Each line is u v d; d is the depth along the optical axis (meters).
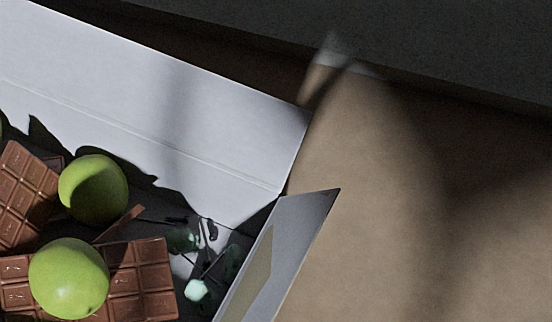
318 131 1.140
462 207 1.098
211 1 1.195
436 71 1.156
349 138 1.137
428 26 1.188
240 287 0.911
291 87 1.169
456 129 1.148
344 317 1.029
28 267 0.949
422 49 1.171
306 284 1.046
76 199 1.020
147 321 0.953
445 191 1.107
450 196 1.104
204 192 1.037
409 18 1.193
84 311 0.900
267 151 0.978
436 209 1.096
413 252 1.069
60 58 1.020
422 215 1.091
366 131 1.143
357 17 1.191
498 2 1.211
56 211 1.059
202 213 1.076
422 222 1.087
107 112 1.009
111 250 0.970
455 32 1.185
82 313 0.901
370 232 1.079
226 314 0.897
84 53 1.015
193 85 0.994
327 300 1.038
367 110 1.157
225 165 0.986
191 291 1.011
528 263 1.067
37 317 0.934
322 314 1.030
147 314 0.952
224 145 0.986
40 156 1.110
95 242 0.978
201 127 0.991
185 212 1.080
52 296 0.886
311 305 1.035
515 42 1.181
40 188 1.039
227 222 1.068
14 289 0.940
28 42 1.027
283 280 0.875
